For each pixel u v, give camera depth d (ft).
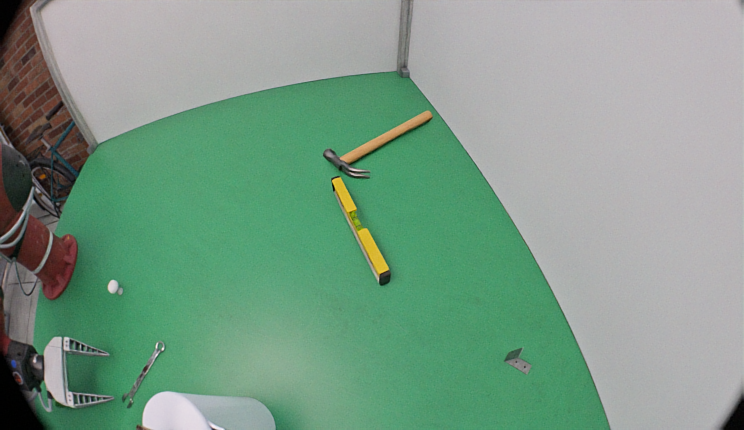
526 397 1.035
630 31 0.627
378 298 1.408
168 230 1.578
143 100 2.210
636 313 0.814
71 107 1.638
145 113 2.333
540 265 1.521
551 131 1.253
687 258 0.571
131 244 1.466
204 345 1.141
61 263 1.124
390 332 1.291
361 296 1.411
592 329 1.091
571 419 0.905
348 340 1.254
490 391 1.078
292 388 1.070
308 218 1.714
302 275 1.468
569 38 0.943
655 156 0.694
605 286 1.017
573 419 0.902
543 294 1.414
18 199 0.543
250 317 1.284
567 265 1.286
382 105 2.560
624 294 0.896
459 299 1.410
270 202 1.781
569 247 1.261
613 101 0.834
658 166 0.687
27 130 2.487
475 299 1.409
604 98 0.876
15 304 1.936
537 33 1.122
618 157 0.880
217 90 2.545
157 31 1.754
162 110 2.416
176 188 1.824
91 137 2.095
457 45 1.887
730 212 0.377
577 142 1.097
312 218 1.716
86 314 1.041
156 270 1.376
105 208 1.640
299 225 1.678
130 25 1.543
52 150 2.509
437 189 1.908
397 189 1.894
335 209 1.768
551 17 0.990
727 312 0.340
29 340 1.684
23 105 2.049
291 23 2.284
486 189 1.927
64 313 0.968
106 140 2.275
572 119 1.092
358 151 2.006
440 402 1.056
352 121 2.376
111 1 1.228
